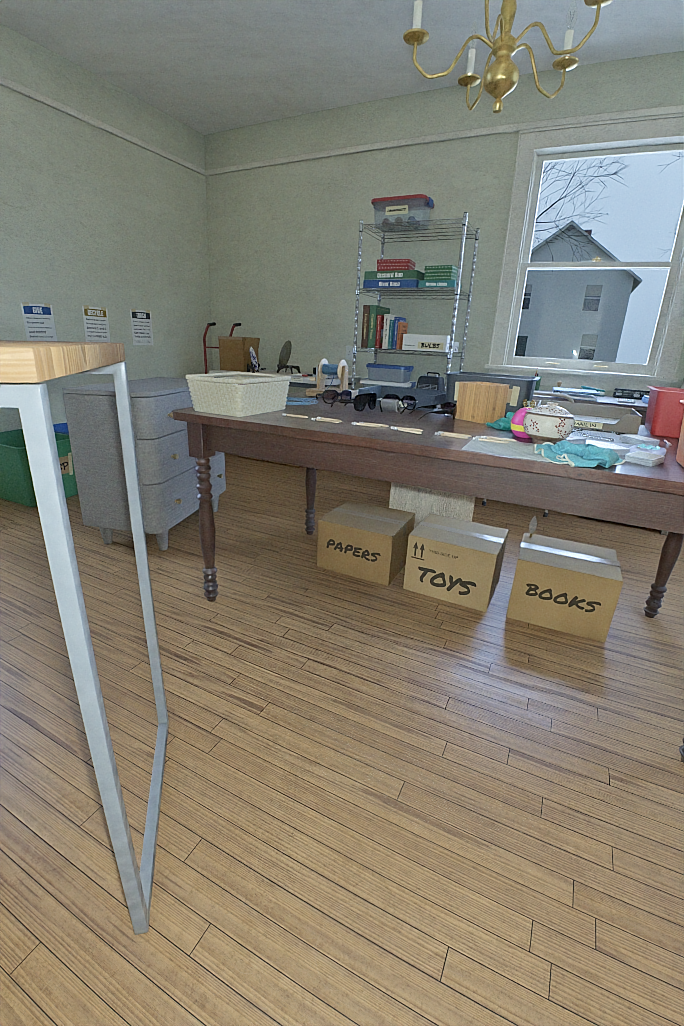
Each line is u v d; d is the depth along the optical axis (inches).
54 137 112.66
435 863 35.94
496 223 123.87
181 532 96.27
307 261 151.65
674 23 88.29
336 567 82.24
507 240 123.26
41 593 71.25
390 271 123.91
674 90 99.26
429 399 70.33
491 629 67.43
